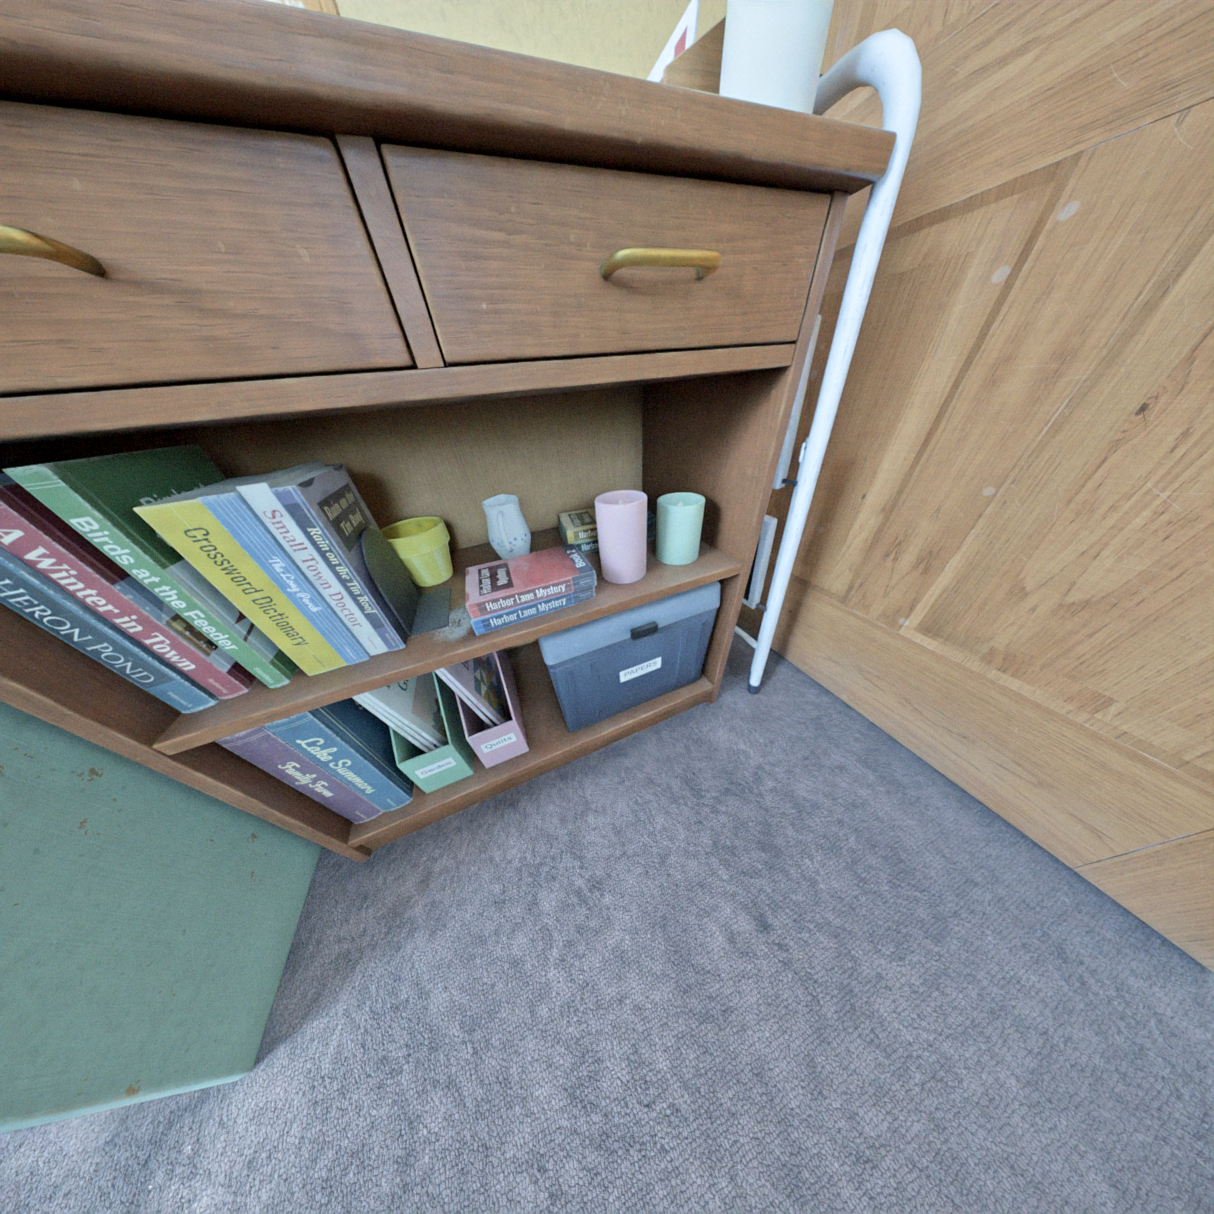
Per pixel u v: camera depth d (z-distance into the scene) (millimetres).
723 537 505
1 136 129
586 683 528
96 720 261
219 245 162
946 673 496
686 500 492
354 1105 338
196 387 185
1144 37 248
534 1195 292
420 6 342
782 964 393
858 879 452
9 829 256
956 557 445
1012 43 297
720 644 603
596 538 554
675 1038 355
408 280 194
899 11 349
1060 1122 299
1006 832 482
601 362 259
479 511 608
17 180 135
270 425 436
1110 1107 303
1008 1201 273
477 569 438
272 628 309
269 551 272
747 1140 304
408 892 484
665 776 595
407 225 182
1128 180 269
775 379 348
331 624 326
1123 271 283
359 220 175
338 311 189
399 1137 321
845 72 249
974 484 406
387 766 488
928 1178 283
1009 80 304
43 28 114
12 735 271
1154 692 333
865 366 472
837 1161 293
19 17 112
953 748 519
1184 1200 267
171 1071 302
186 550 253
